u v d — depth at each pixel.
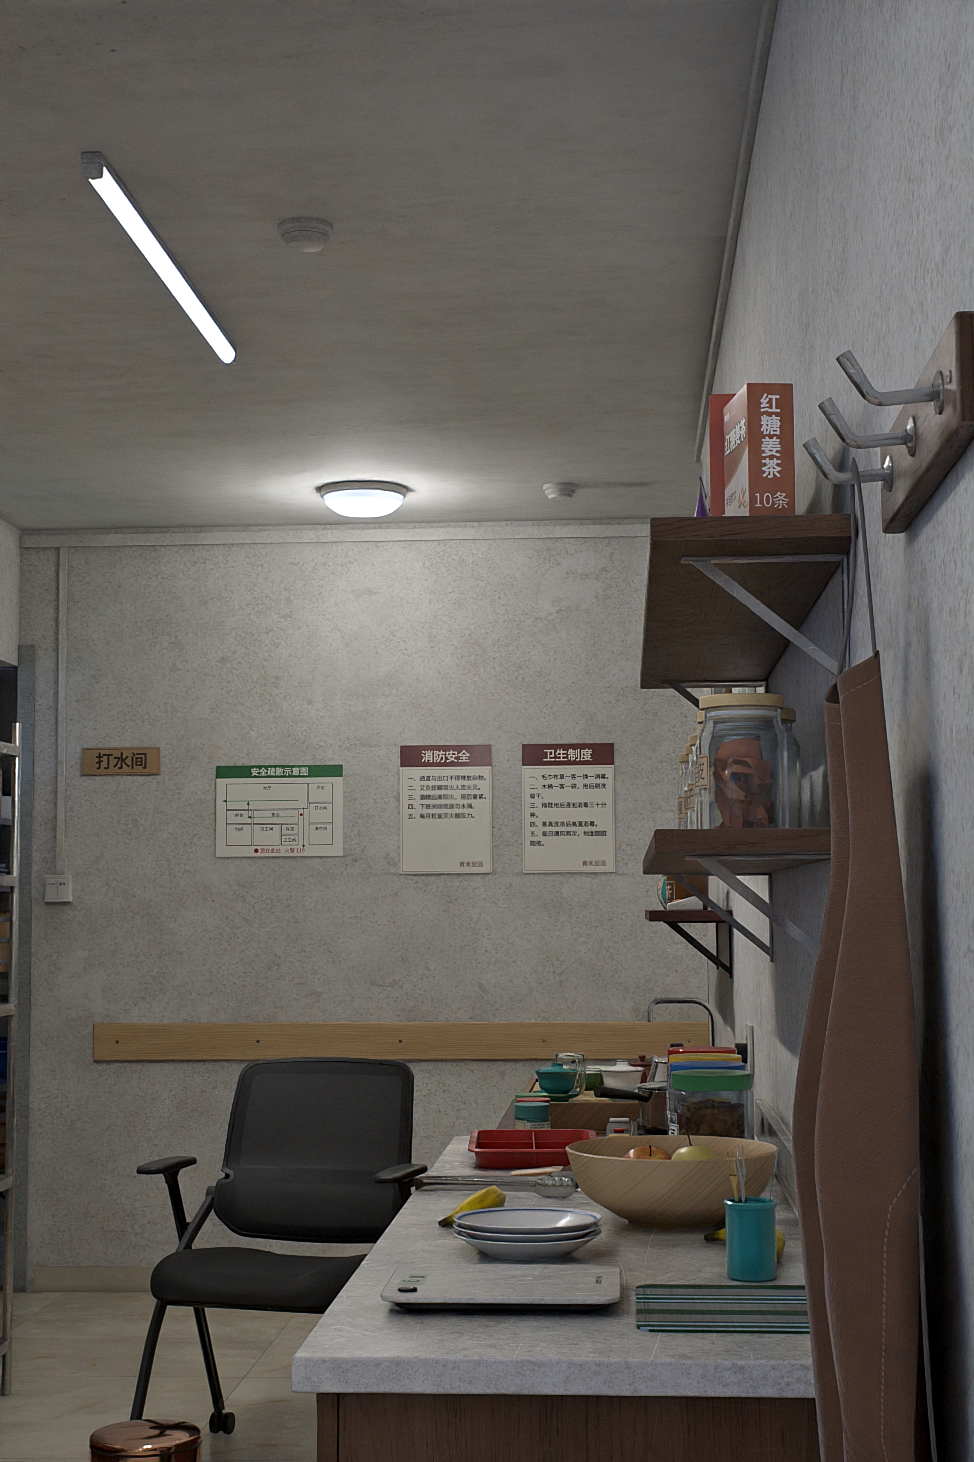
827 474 1.517
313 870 6.662
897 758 1.632
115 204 3.564
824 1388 1.563
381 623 6.718
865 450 1.820
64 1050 6.668
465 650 6.691
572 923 6.589
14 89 3.168
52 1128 6.648
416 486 6.153
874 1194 1.351
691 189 3.623
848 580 1.967
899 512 1.487
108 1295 6.526
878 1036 1.377
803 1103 1.569
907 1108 1.359
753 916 3.487
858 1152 1.361
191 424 5.351
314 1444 4.699
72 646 6.784
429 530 6.720
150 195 3.637
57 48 3.019
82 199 3.656
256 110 3.254
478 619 6.697
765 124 2.995
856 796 1.426
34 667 6.776
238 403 5.131
